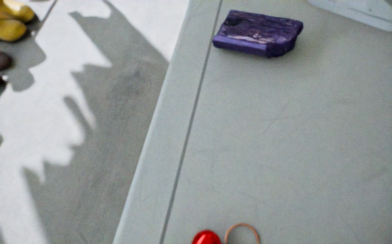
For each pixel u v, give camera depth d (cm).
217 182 19.5
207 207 18.8
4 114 124.4
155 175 20.5
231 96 22.5
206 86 23.3
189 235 18.2
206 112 22.2
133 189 20.4
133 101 116.1
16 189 106.4
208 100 22.6
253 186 19.0
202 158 20.5
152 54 126.2
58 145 112.3
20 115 122.7
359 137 19.3
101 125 113.3
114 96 118.9
